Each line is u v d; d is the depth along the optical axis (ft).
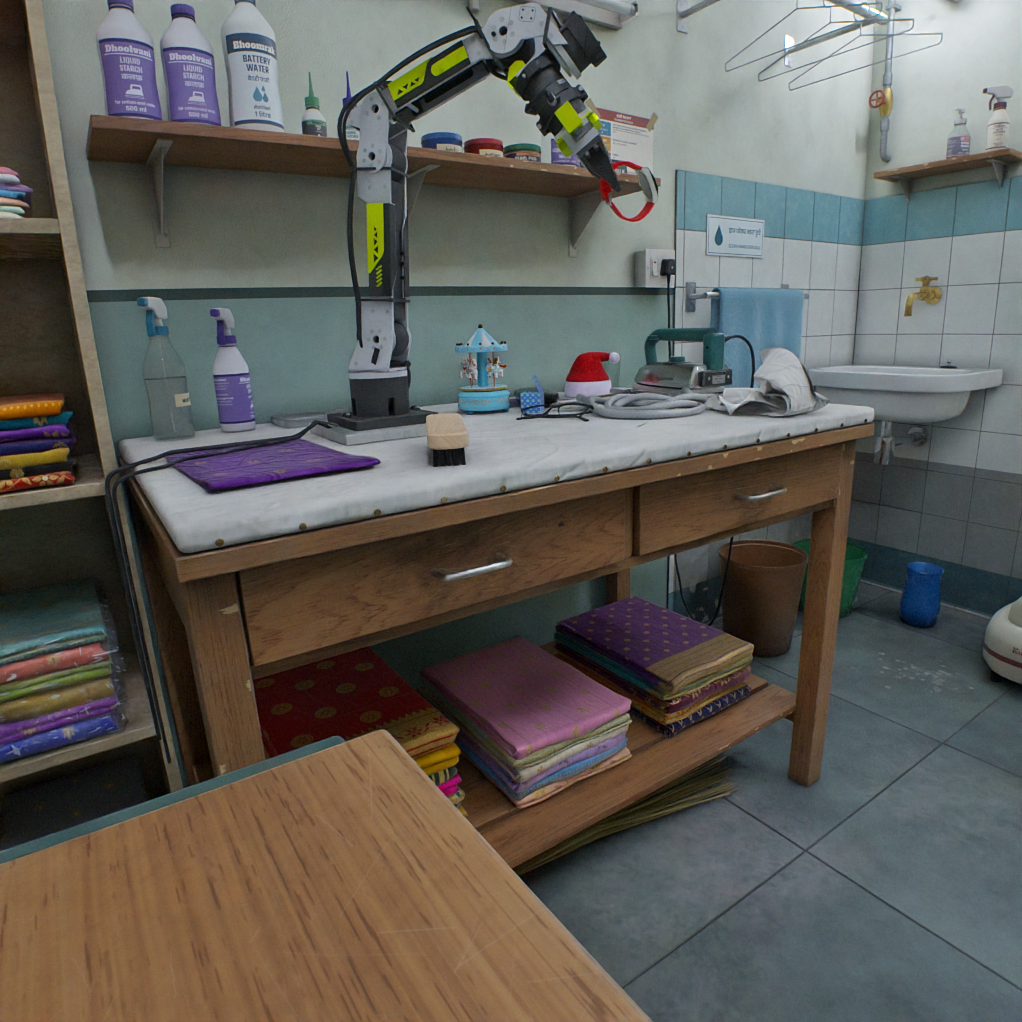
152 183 3.685
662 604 6.872
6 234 2.612
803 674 4.558
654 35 5.402
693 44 5.648
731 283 6.462
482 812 3.726
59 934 0.445
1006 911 3.579
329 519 2.202
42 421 2.825
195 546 1.984
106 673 3.195
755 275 6.636
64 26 3.313
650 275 5.696
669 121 5.670
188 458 2.891
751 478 3.582
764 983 3.276
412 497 2.356
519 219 5.054
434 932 0.445
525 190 4.919
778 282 6.856
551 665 4.539
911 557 7.745
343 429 3.427
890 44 6.776
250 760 2.325
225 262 3.992
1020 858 3.937
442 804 0.570
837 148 7.022
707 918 3.679
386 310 3.364
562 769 3.839
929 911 3.623
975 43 6.252
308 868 0.503
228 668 2.218
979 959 3.311
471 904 0.466
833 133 6.937
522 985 0.405
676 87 5.639
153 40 3.545
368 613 2.464
